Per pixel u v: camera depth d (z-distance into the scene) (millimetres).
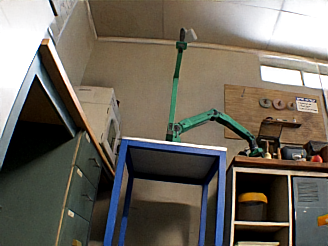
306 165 1725
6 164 1230
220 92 2759
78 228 1308
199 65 2926
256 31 2811
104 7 2771
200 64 2932
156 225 2167
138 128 2582
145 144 1537
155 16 2826
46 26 820
